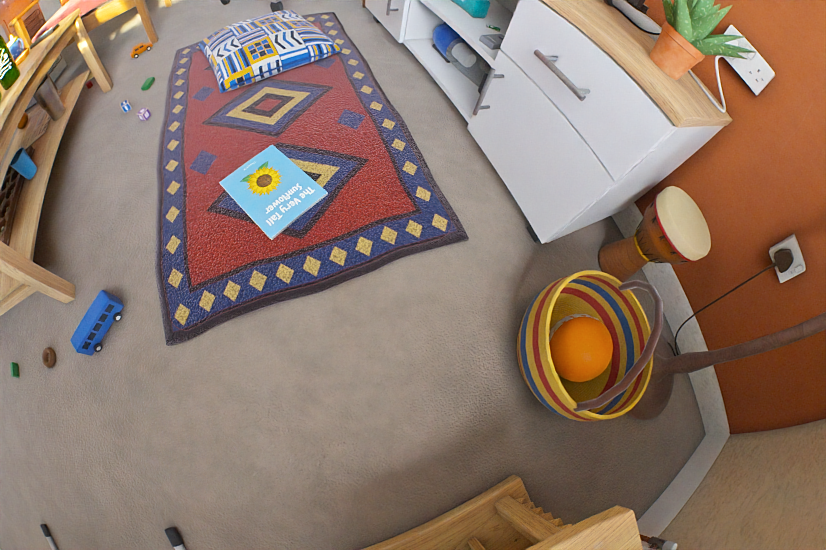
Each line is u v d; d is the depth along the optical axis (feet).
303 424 1.734
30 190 1.473
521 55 1.678
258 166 2.339
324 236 2.213
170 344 1.739
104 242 1.932
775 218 1.159
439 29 2.764
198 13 3.501
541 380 1.605
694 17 0.742
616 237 2.678
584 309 2.186
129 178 2.189
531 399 1.980
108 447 1.373
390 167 2.533
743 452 1.325
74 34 1.563
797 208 0.929
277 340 1.909
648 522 1.519
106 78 2.460
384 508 1.593
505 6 2.748
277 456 1.629
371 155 2.565
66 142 2.245
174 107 2.535
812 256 0.844
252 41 2.515
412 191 2.459
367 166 2.513
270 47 2.555
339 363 1.915
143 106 2.550
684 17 0.746
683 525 1.213
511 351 2.099
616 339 2.008
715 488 1.280
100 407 1.470
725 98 1.257
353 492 1.611
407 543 1.426
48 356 1.463
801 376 0.928
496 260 2.362
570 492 1.731
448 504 1.645
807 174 0.755
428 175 2.545
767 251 1.290
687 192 1.916
